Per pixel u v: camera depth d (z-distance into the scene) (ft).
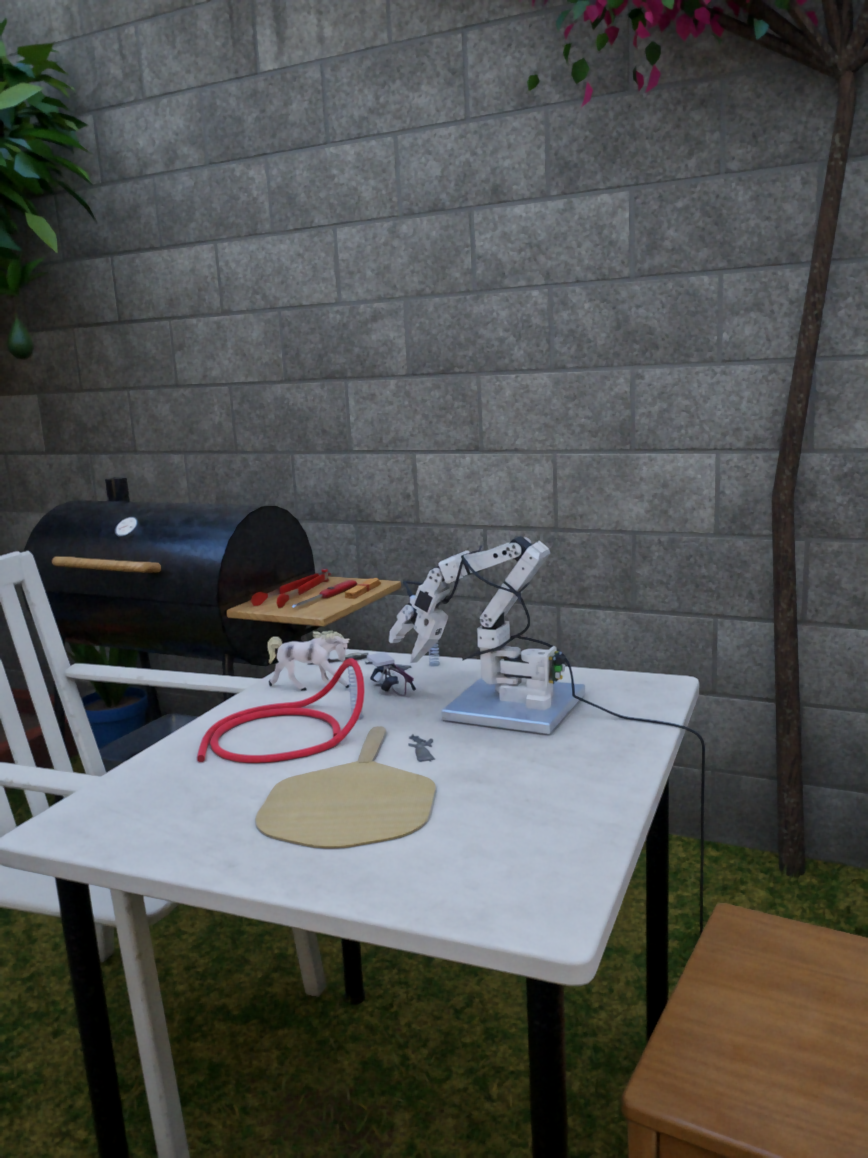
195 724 4.717
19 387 10.292
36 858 3.527
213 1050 5.782
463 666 5.375
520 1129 5.072
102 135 9.036
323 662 5.069
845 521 6.849
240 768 4.173
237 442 9.140
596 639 7.928
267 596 6.950
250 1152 5.018
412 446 8.295
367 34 7.632
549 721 4.356
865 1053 3.512
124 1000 6.227
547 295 7.457
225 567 6.785
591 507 7.687
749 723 7.504
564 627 8.034
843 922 6.705
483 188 7.491
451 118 7.478
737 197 6.686
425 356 8.044
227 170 8.504
